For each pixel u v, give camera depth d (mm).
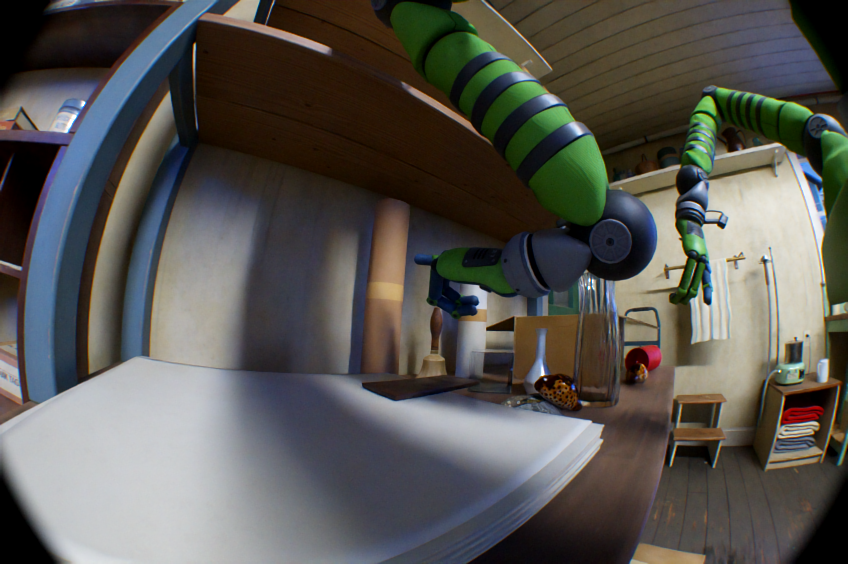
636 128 1617
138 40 116
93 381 86
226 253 394
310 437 150
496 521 82
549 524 94
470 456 144
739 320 1013
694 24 487
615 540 65
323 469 112
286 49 212
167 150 284
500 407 257
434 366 503
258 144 395
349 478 108
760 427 586
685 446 1098
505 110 184
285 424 162
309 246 498
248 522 55
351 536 64
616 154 2006
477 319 598
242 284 409
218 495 63
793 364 440
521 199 585
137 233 255
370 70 270
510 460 135
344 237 547
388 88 297
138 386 125
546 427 188
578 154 162
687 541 319
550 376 318
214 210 382
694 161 316
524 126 177
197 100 251
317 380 324
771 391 573
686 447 1078
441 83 219
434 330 531
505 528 84
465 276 279
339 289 528
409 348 615
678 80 965
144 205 263
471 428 196
